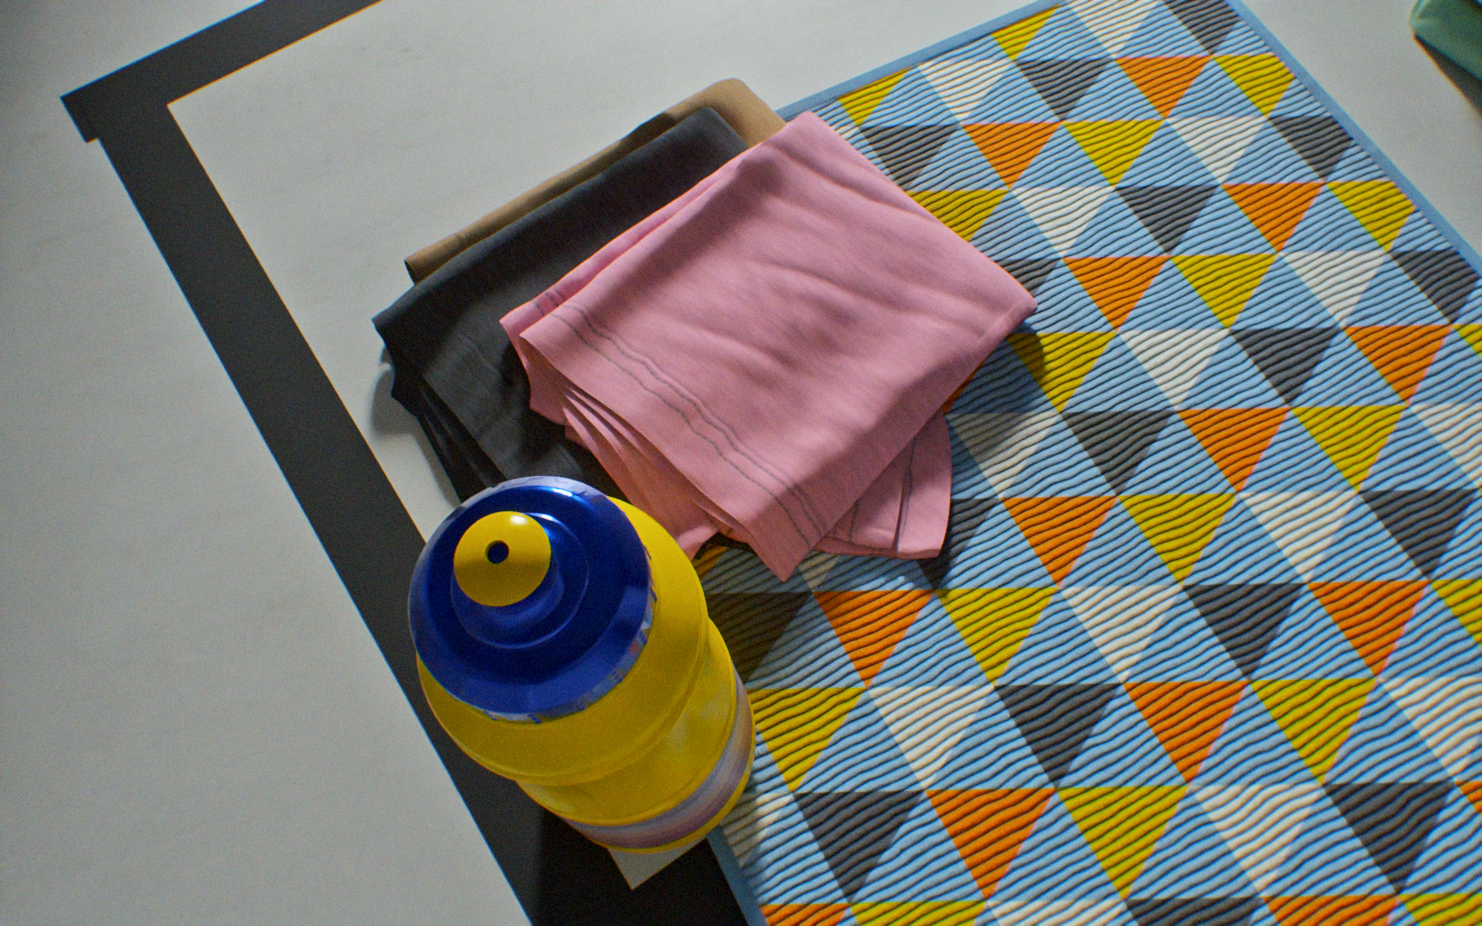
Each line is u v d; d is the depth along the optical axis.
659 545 0.329
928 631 0.462
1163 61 0.579
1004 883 0.423
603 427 0.474
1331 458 0.489
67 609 0.476
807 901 0.422
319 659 0.465
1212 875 0.423
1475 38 0.563
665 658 0.315
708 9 0.603
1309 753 0.440
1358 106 0.569
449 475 0.495
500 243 0.512
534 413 0.487
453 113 0.578
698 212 0.506
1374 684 0.450
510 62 0.591
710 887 0.427
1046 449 0.494
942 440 0.494
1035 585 0.469
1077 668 0.455
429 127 0.575
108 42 0.602
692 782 0.374
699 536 0.466
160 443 0.506
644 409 0.475
